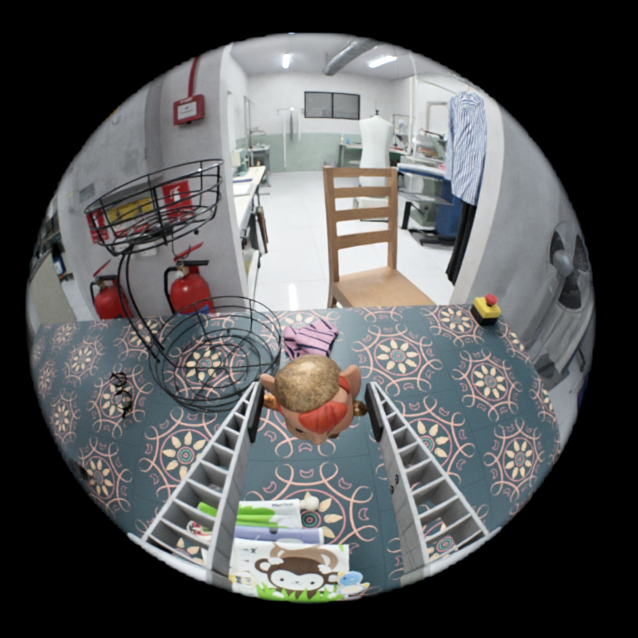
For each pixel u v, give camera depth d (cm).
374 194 125.8
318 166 586.6
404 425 9.6
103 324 65.6
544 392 44.8
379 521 31.0
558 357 105.6
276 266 241.3
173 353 58.0
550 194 70.8
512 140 57.1
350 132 528.2
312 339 57.6
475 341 60.2
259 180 215.8
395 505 7.1
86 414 41.4
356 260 249.8
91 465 31.7
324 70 311.0
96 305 74.1
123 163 49.0
